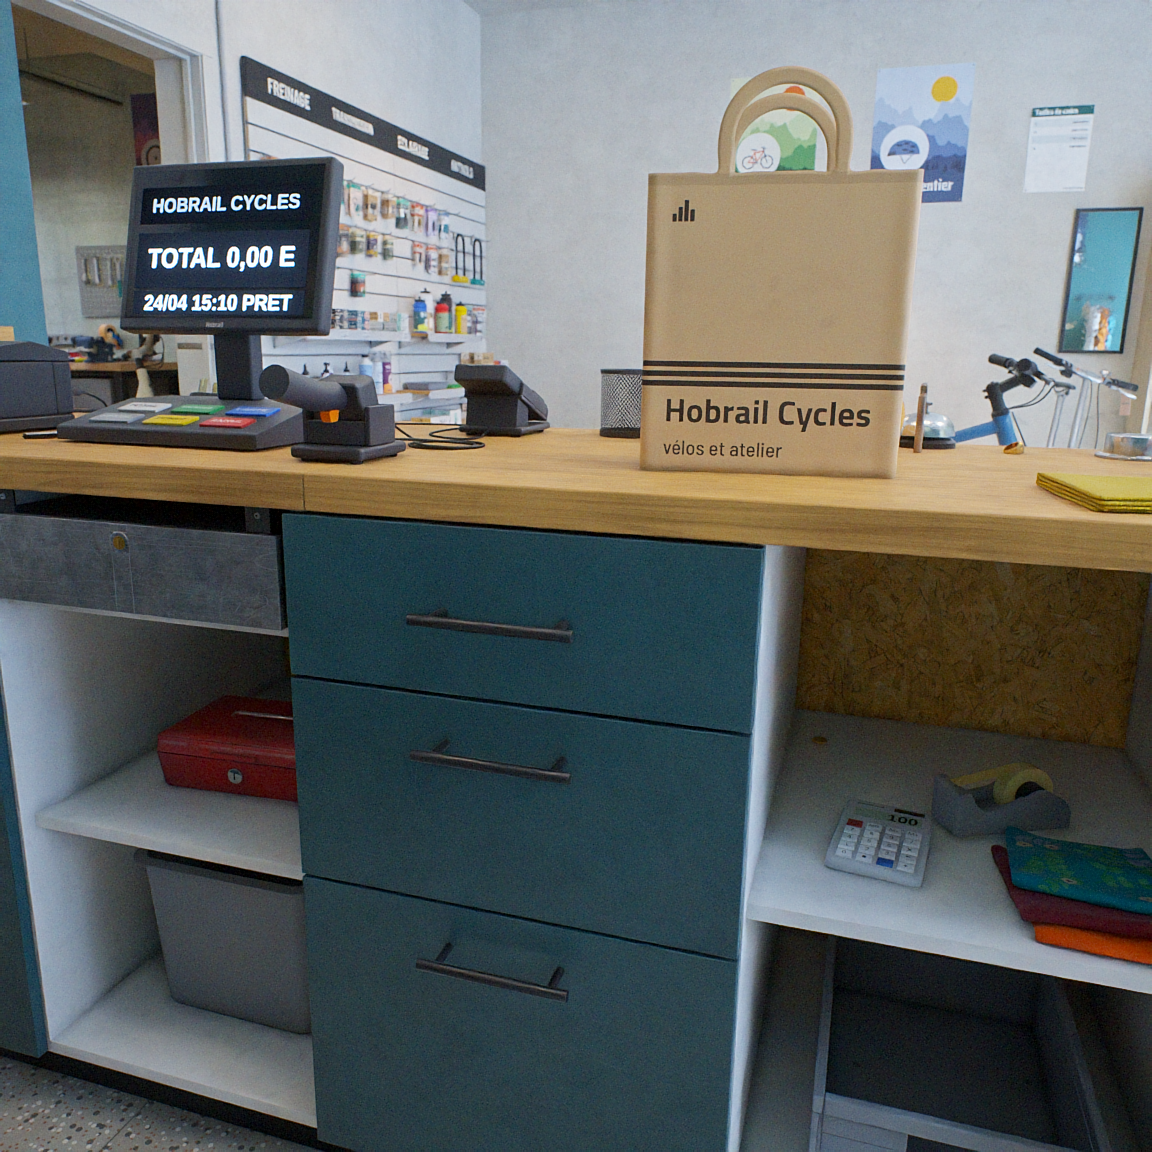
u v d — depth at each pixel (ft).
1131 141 16.189
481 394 4.557
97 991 4.559
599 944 3.240
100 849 4.502
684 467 3.352
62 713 4.218
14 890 4.066
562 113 18.924
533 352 20.167
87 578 3.594
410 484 3.080
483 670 3.146
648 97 18.373
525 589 3.037
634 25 18.169
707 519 2.810
